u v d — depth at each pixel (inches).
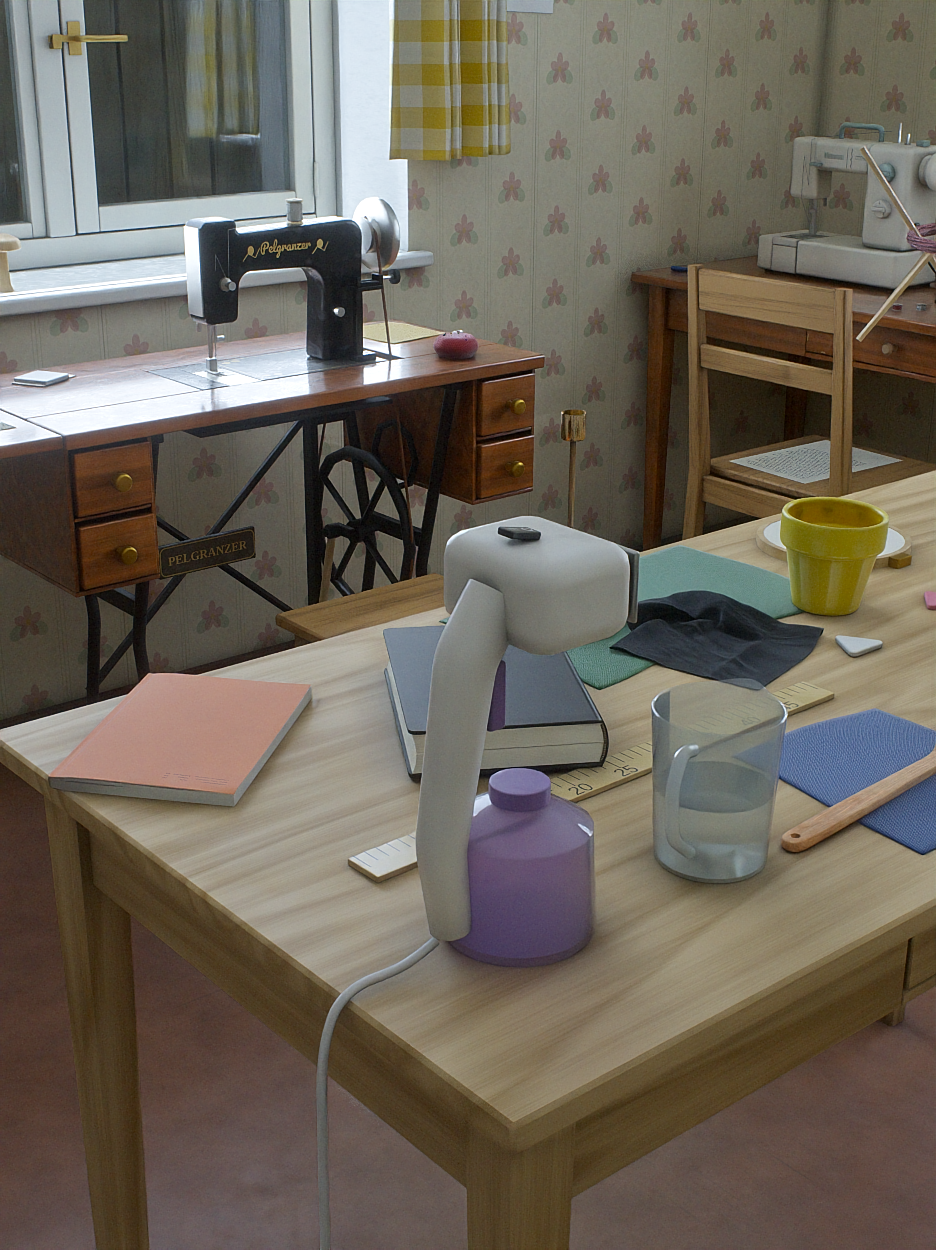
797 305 120.39
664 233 154.41
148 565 99.38
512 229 142.56
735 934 42.47
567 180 145.00
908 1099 85.72
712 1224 76.93
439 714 38.71
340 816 48.45
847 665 59.58
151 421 96.47
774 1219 77.26
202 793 49.04
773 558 70.87
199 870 45.42
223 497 131.26
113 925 55.43
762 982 40.41
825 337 138.32
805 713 55.57
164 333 123.84
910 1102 85.49
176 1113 84.35
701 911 43.52
